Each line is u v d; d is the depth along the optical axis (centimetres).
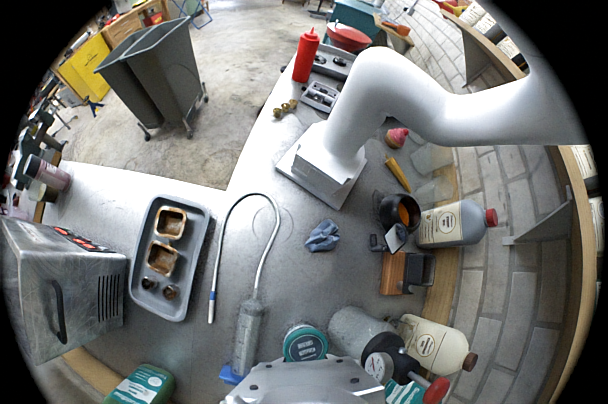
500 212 25.7
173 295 28.0
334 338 36.4
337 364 13.0
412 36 56.9
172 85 67.5
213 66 129.0
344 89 18.1
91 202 26.6
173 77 64.1
